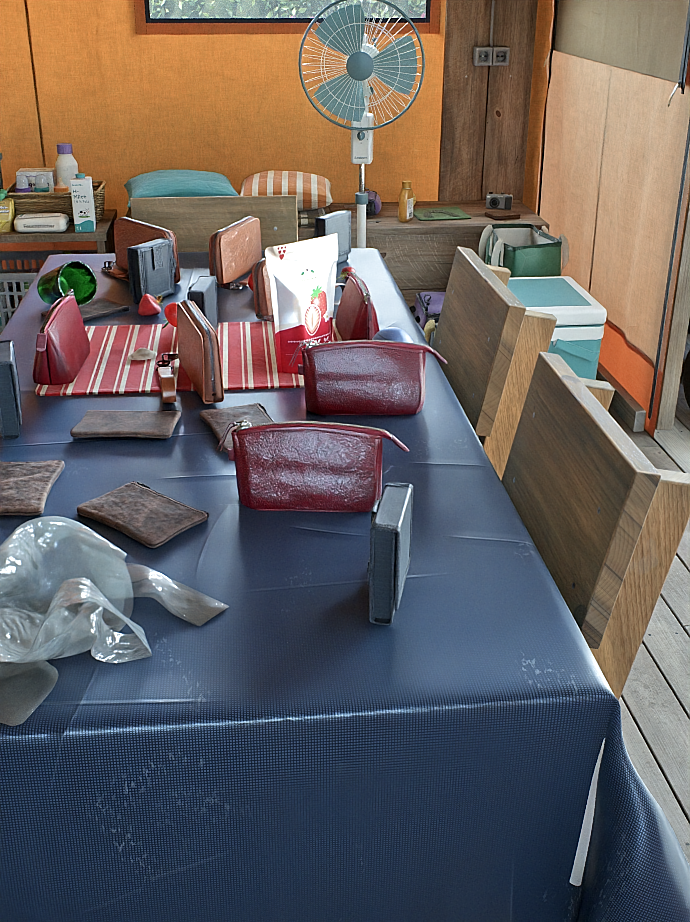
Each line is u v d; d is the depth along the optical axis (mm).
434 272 4018
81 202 3825
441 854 976
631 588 1194
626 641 1226
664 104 3096
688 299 3168
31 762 878
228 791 911
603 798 958
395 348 1464
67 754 879
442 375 1625
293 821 933
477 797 949
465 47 4117
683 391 3661
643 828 930
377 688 920
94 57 4046
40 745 873
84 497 1255
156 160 4230
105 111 4125
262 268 1835
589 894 989
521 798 960
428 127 4286
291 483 1211
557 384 1350
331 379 1467
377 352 1462
